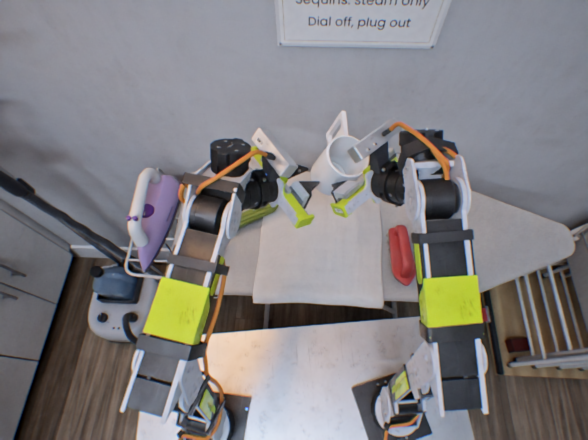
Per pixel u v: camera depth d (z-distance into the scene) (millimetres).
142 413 865
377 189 600
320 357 913
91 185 1297
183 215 525
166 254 1864
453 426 846
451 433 840
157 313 488
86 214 1512
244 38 741
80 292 1878
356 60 778
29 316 1577
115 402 1659
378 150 574
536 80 806
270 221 1057
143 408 457
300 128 980
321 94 868
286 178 634
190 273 505
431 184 480
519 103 868
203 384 557
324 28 709
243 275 990
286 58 781
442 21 687
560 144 995
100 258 1955
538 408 1631
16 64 825
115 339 1608
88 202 1415
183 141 1050
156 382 465
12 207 1469
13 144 1097
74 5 692
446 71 794
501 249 1014
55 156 1144
